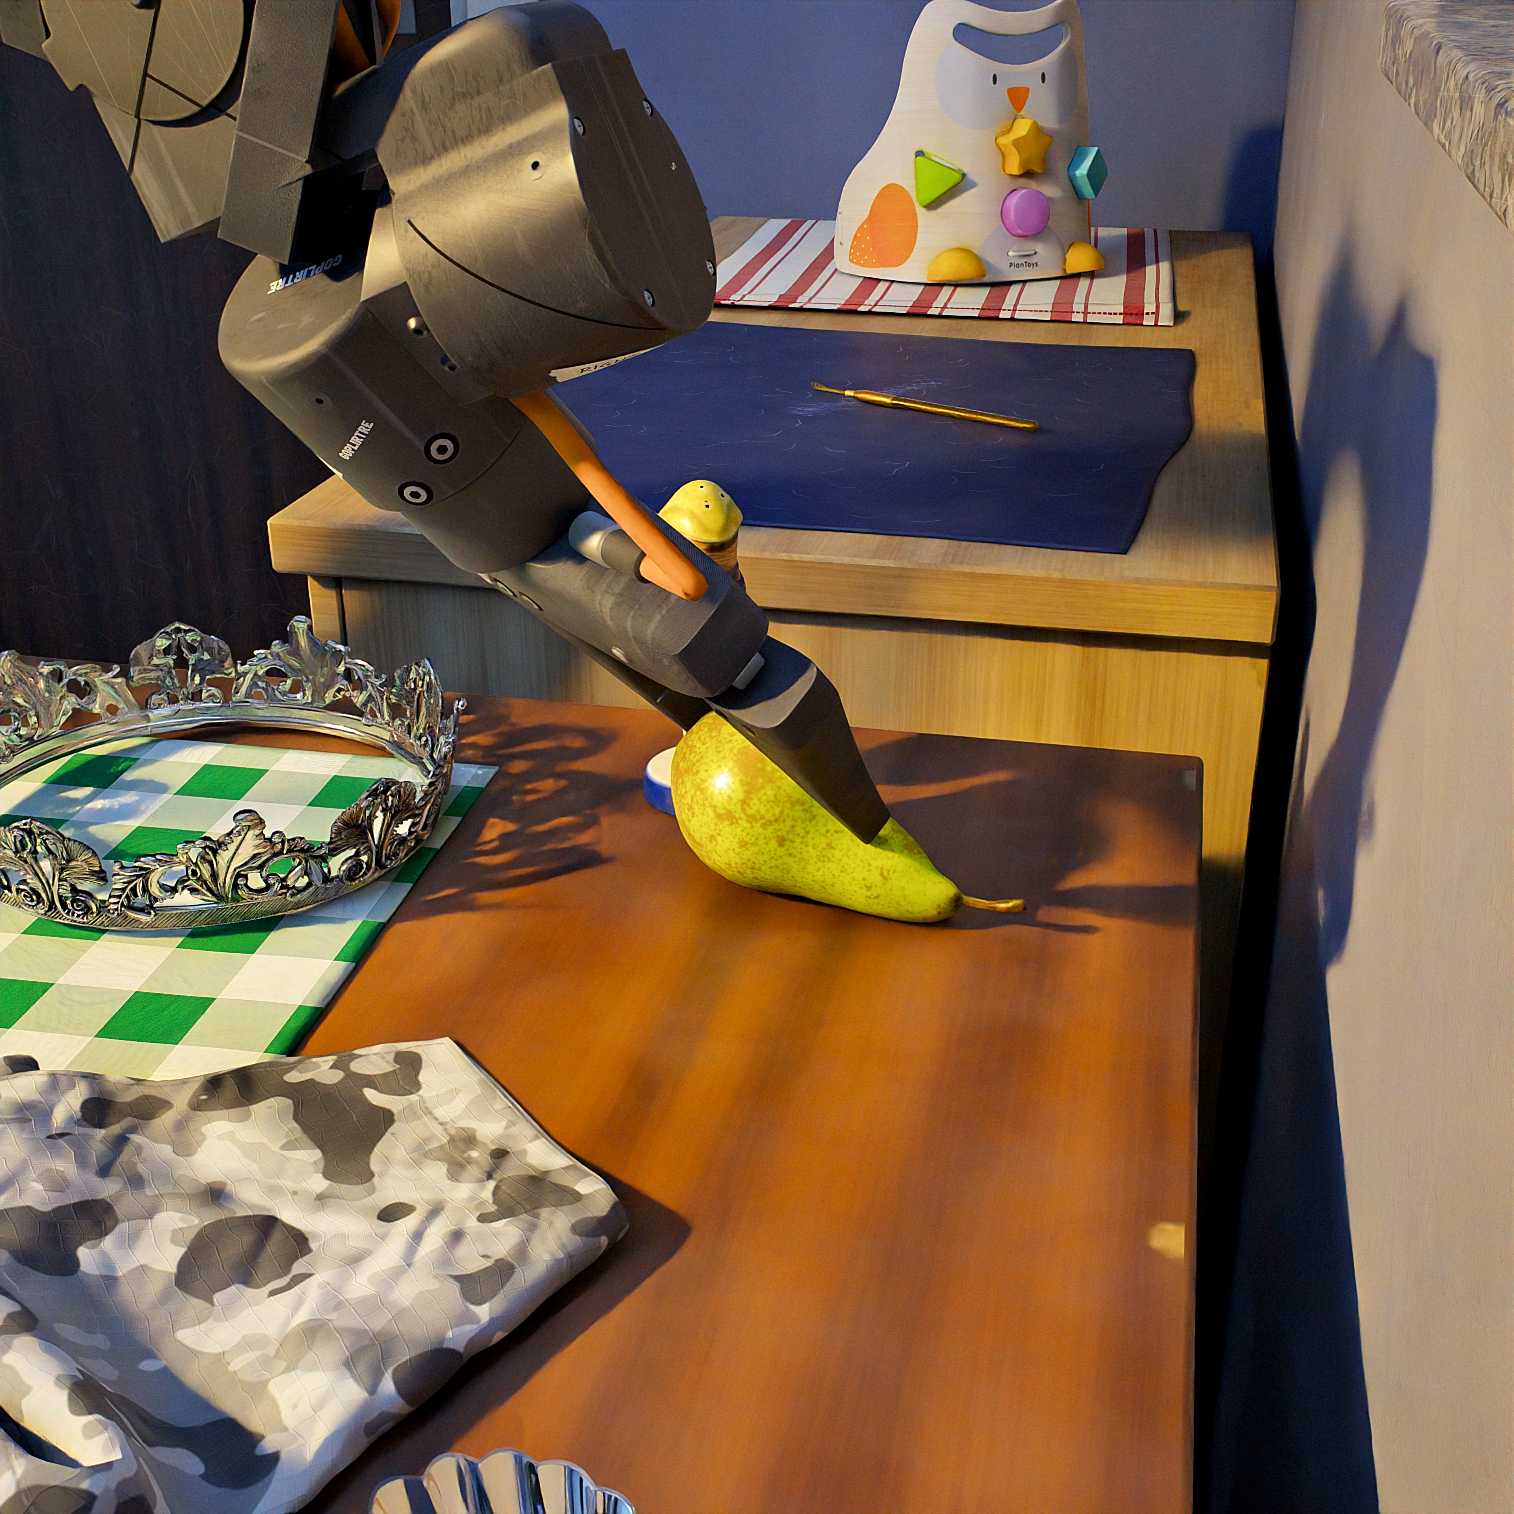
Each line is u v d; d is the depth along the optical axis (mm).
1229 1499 804
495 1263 423
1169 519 822
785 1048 522
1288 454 1024
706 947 571
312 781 675
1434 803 413
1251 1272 788
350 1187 461
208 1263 432
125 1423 367
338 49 416
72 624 1948
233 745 703
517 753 699
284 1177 464
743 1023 533
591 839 636
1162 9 1473
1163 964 562
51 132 1735
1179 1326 422
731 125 1578
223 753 696
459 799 661
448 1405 401
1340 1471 471
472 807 658
